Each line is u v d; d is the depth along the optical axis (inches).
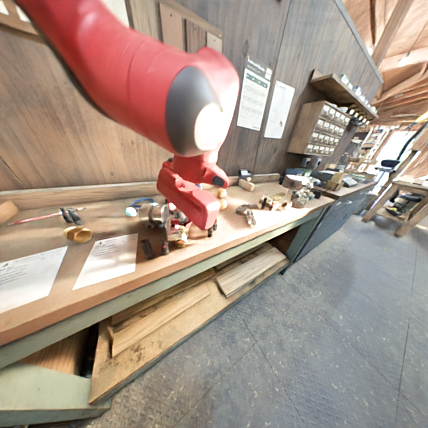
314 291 46.41
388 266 60.75
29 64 13.96
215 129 6.46
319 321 38.33
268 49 25.79
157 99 4.41
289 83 32.20
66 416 16.39
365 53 41.58
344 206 48.83
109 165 21.66
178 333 26.22
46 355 19.21
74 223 15.87
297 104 37.00
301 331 35.81
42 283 9.62
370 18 84.03
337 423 24.10
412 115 148.26
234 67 24.23
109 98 5.18
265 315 38.37
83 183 21.05
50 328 9.44
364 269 57.72
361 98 45.29
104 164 21.26
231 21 20.84
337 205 41.18
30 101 15.05
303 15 26.11
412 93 127.95
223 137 8.87
